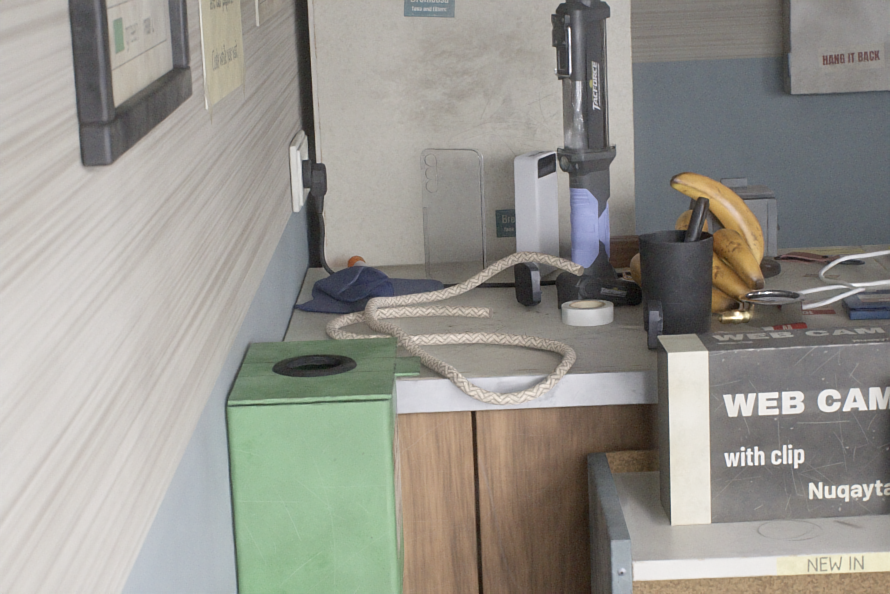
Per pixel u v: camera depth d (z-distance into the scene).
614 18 2.497
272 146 2.142
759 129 4.100
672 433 1.773
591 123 2.185
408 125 2.525
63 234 0.974
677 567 1.703
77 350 0.997
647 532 1.776
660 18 4.054
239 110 1.819
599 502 1.813
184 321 1.393
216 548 1.518
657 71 4.076
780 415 1.773
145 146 1.248
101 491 1.047
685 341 1.798
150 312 1.240
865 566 1.701
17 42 0.887
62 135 0.982
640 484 1.917
